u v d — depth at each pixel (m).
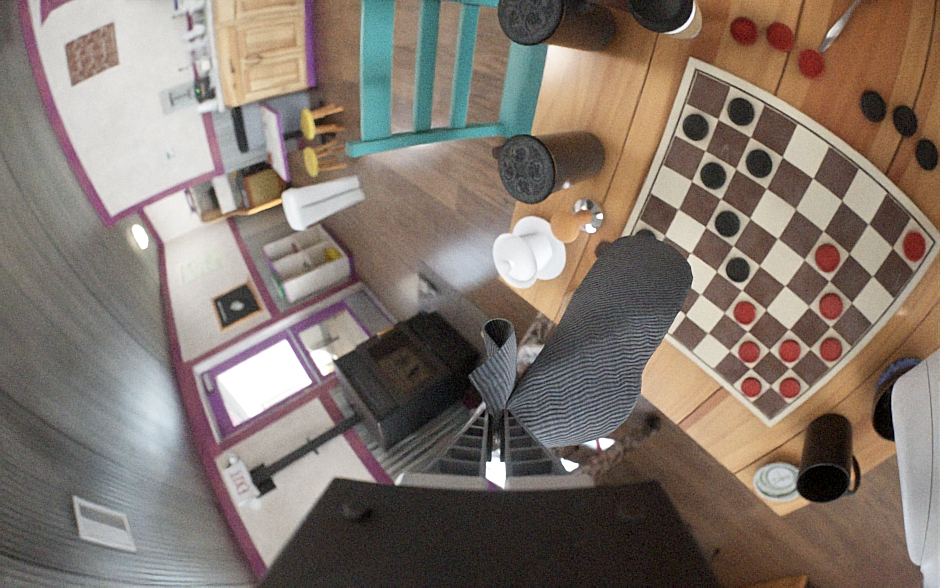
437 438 2.586
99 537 0.625
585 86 0.390
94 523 0.650
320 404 2.658
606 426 0.166
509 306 1.944
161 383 2.146
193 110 2.278
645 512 0.060
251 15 1.731
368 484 0.076
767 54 0.202
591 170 0.407
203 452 2.132
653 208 0.392
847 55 0.128
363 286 3.725
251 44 1.900
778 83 0.210
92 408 1.091
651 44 0.296
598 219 0.462
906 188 0.130
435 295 2.527
